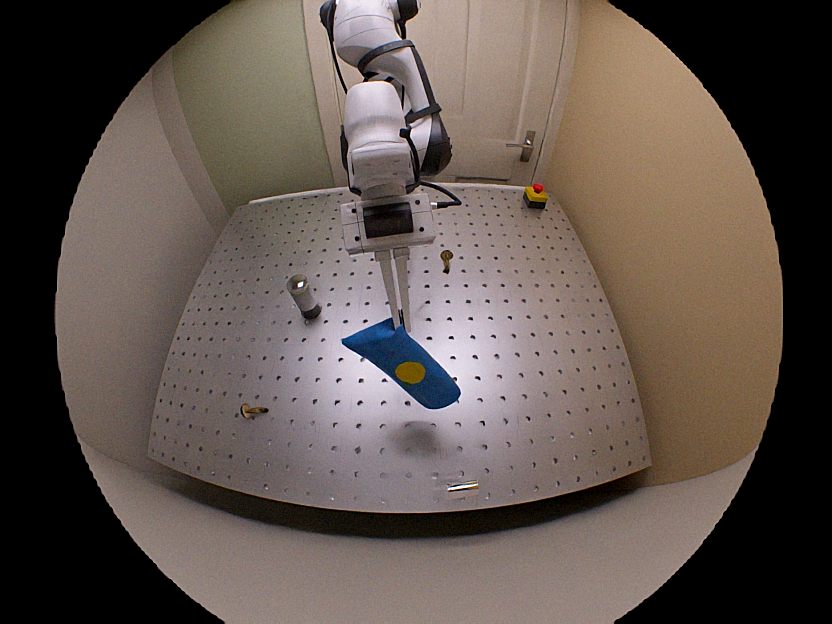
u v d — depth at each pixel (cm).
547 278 75.9
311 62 67.1
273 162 102.2
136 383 70.7
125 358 66.2
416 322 68.4
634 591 8.9
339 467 50.3
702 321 40.2
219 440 51.2
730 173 23.5
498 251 81.3
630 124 51.8
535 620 11.9
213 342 65.1
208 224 122.8
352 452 52.1
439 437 53.9
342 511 93.2
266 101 77.7
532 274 76.6
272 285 75.3
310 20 51.9
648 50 27.6
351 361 63.0
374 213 31.8
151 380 80.2
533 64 70.4
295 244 84.2
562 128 89.0
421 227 34.0
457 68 75.0
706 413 36.0
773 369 15.1
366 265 78.5
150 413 75.8
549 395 57.9
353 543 46.3
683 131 33.6
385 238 33.8
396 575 28.8
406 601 20.1
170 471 78.0
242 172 103.0
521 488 47.4
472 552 38.4
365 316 69.4
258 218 93.4
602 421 53.6
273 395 58.1
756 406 19.6
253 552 29.0
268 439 52.5
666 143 41.1
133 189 63.7
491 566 29.8
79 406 33.0
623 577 13.3
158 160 74.5
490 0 49.0
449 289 73.7
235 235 88.9
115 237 58.8
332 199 96.9
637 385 63.2
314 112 86.1
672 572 6.5
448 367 62.2
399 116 32.2
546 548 32.7
